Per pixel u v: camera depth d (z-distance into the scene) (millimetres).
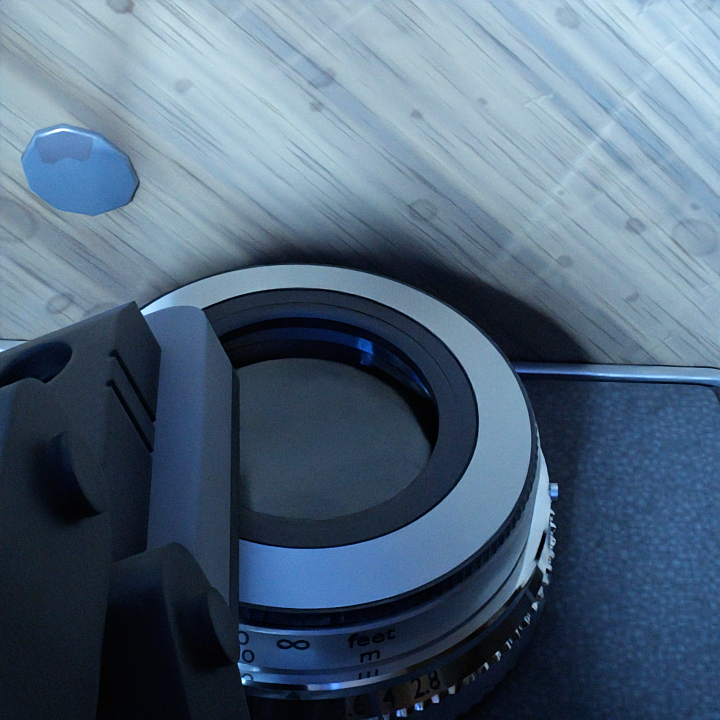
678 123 181
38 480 101
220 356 155
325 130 181
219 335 171
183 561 120
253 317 173
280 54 175
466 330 175
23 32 173
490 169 184
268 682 153
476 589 157
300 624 151
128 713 111
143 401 144
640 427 194
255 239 190
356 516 156
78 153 181
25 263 192
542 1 172
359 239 190
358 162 184
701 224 190
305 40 174
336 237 190
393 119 180
